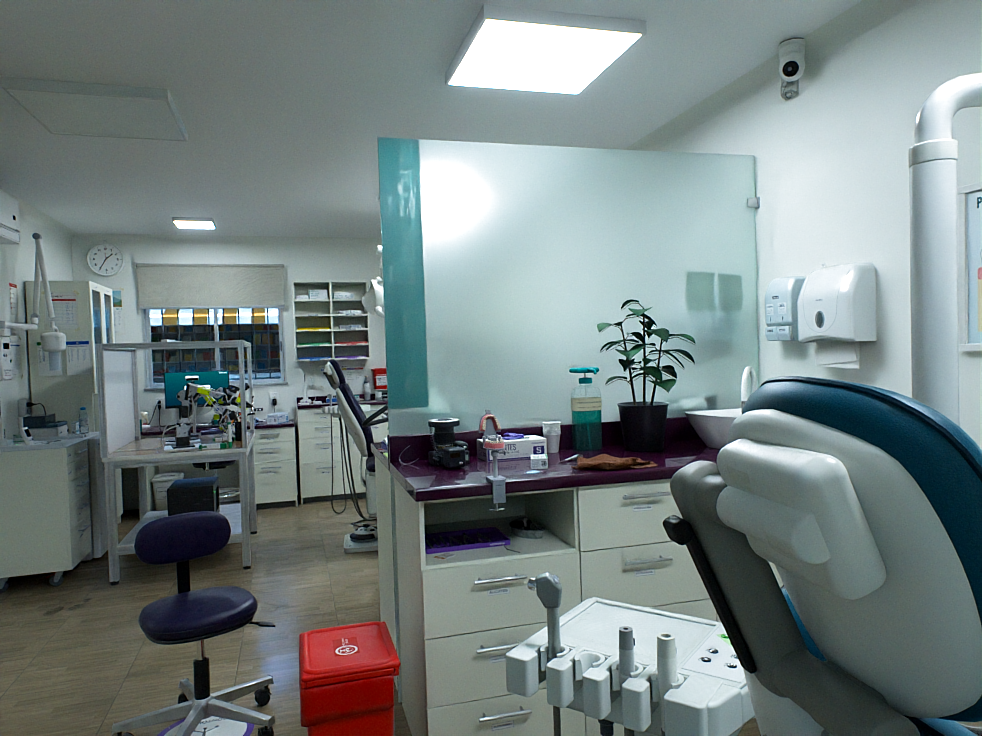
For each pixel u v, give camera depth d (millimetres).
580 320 2885
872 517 354
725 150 3311
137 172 4302
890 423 353
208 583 4242
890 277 2446
